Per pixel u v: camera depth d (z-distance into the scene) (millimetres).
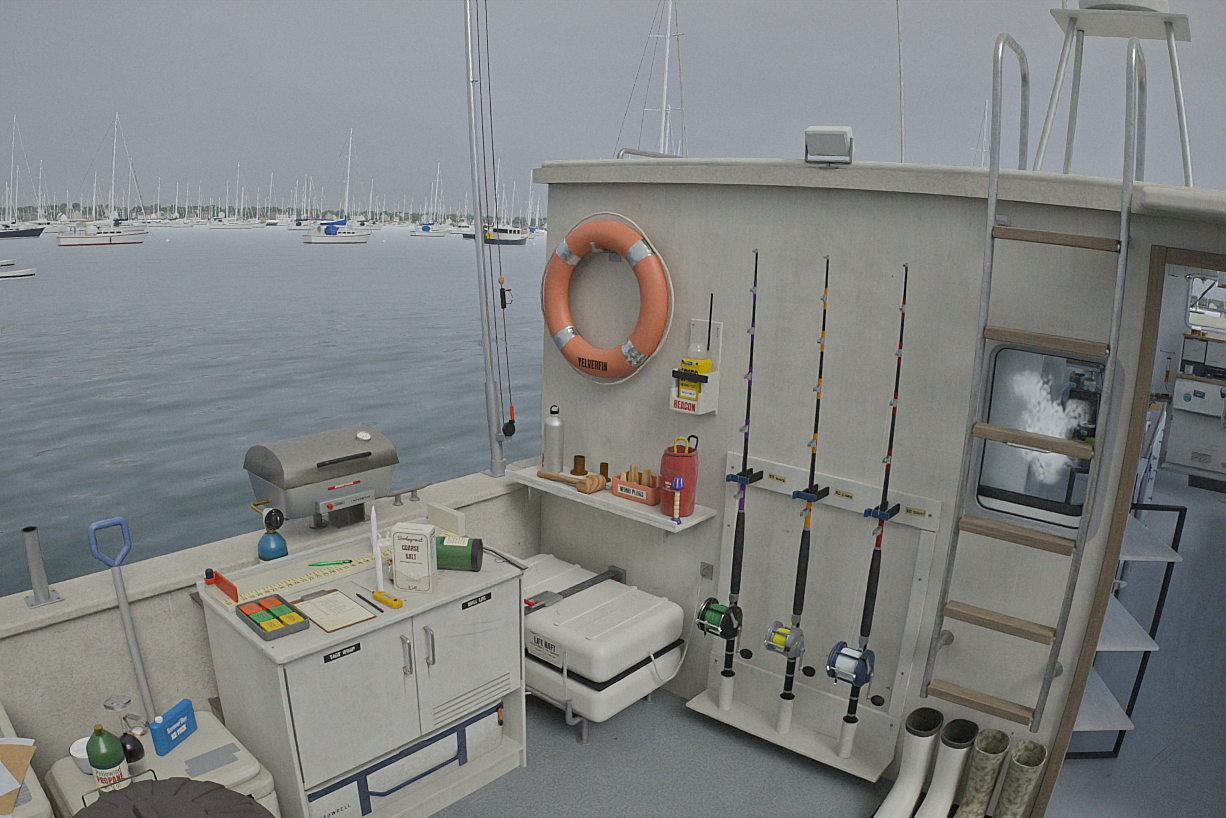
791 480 2809
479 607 2486
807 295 2681
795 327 2729
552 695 2945
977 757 2304
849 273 2574
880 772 2633
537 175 3280
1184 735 2839
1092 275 2090
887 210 2455
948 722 2567
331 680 2084
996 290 2281
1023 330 2146
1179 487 6321
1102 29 3627
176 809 1377
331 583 2354
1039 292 2198
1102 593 2179
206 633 2453
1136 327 2032
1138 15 3262
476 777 2625
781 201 2682
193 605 2404
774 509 2891
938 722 2518
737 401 2919
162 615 2318
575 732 3018
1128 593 4249
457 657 2446
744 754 2910
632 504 3069
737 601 2930
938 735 2470
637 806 2602
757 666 3037
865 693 2759
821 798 2647
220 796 1472
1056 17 3596
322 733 2080
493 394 3494
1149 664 3443
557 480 3274
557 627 2905
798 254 2677
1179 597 4162
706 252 2900
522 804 2579
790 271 2706
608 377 3170
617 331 3211
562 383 3438
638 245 2963
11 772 1512
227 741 2045
